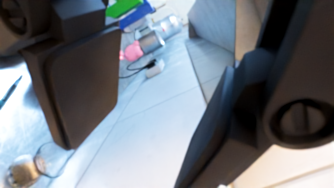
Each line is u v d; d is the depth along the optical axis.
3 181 0.259
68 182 0.299
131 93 0.709
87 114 0.058
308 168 0.123
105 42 0.052
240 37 0.234
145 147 0.284
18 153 0.298
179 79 0.541
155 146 0.272
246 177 0.147
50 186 0.318
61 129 0.050
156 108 0.419
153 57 1.638
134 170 0.241
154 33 1.453
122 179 0.235
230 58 0.474
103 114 0.070
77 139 0.057
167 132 0.293
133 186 0.211
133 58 0.594
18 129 0.316
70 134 0.052
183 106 0.353
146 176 0.217
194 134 0.064
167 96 0.456
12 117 0.315
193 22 1.239
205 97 0.339
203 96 0.347
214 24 0.555
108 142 0.378
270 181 0.131
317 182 0.112
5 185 0.259
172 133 0.282
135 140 0.324
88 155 0.367
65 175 0.331
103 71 0.057
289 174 0.128
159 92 0.524
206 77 0.436
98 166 0.301
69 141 0.053
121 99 0.704
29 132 0.335
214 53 0.614
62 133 0.052
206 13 0.589
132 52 0.597
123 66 0.966
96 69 0.053
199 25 0.976
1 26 0.309
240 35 0.233
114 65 0.063
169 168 0.211
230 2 0.305
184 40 1.643
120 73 0.891
